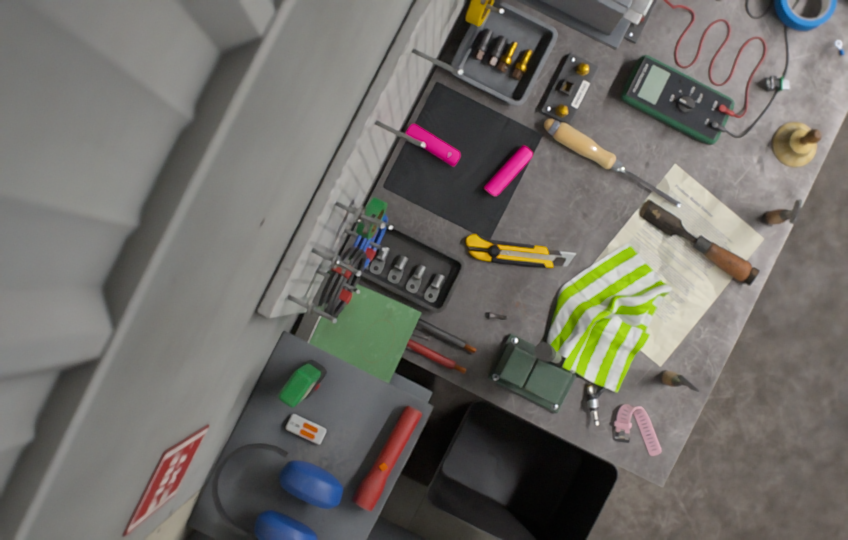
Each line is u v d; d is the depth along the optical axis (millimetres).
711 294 2434
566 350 2396
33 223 658
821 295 3332
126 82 687
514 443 3323
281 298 1620
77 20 570
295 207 1498
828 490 3321
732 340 2433
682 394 2430
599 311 2391
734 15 2447
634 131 2442
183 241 959
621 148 2441
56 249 721
